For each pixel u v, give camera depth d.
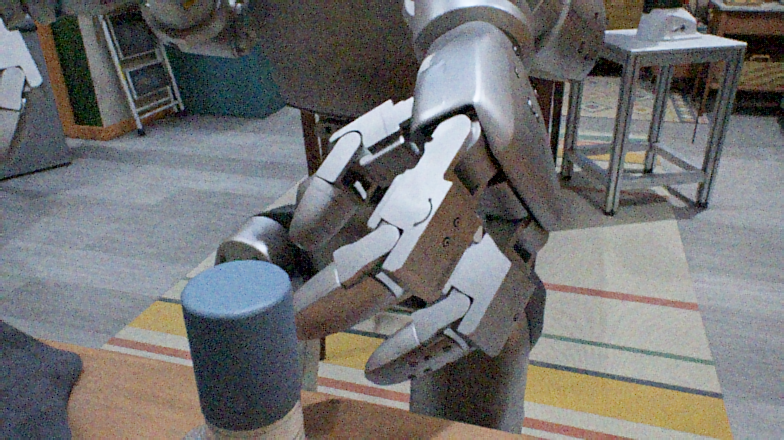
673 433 1.280
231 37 0.534
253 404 0.137
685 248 2.018
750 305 1.712
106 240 2.127
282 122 3.423
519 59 0.273
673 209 2.296
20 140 0.365
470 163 0.214
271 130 3.287
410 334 0.249
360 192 0.298
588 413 1.333
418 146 0.229
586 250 2.005
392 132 0.274
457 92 0.219
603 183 2.239
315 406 0.240
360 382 1.433
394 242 0.200
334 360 1.507
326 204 0.279
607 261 1.937
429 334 0.243
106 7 0.412
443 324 0.242
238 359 0.131
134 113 3.162
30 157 2.696
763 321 1.643
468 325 0.236
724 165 2.709
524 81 0.261
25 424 0.218
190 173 2.711
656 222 2.188
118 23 3.092
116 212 2.340
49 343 0.280
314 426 0.230
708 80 3.312
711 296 1.755
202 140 3.142
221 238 2.129
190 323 0.131
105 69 3.096
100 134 3.136
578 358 1.503
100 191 2.533
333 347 1.554
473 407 0.485
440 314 0.245
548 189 0.241
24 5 0.385
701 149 2.906
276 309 0.132
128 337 1.608
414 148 0.286
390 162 0.279
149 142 3.121
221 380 0.134
